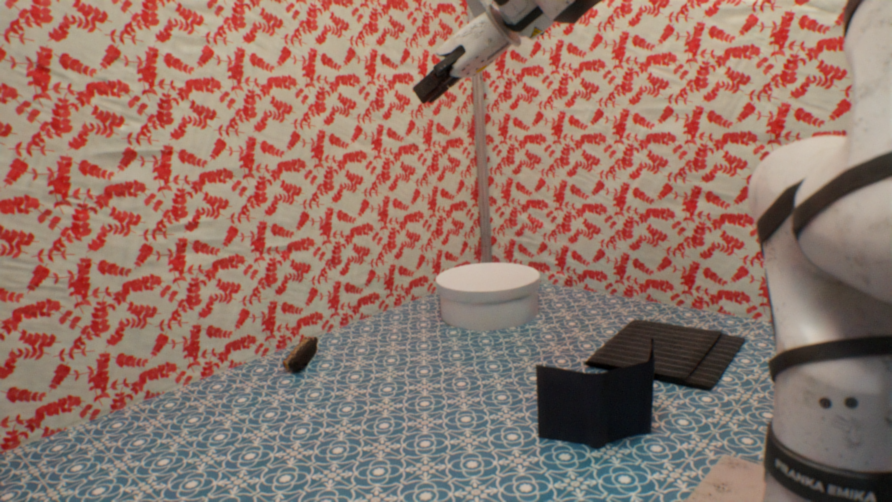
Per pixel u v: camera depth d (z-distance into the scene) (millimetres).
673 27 1225
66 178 932
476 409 952
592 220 1440
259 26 1134
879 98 422
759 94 1145
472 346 1197
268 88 1161
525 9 883
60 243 936
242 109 1128
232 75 1107
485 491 751
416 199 1470
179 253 1072
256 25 1130
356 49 1298
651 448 816
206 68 1071
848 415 473
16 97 874
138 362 1040
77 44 923
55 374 949
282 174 1203
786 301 520
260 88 1150
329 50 1250
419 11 1414
